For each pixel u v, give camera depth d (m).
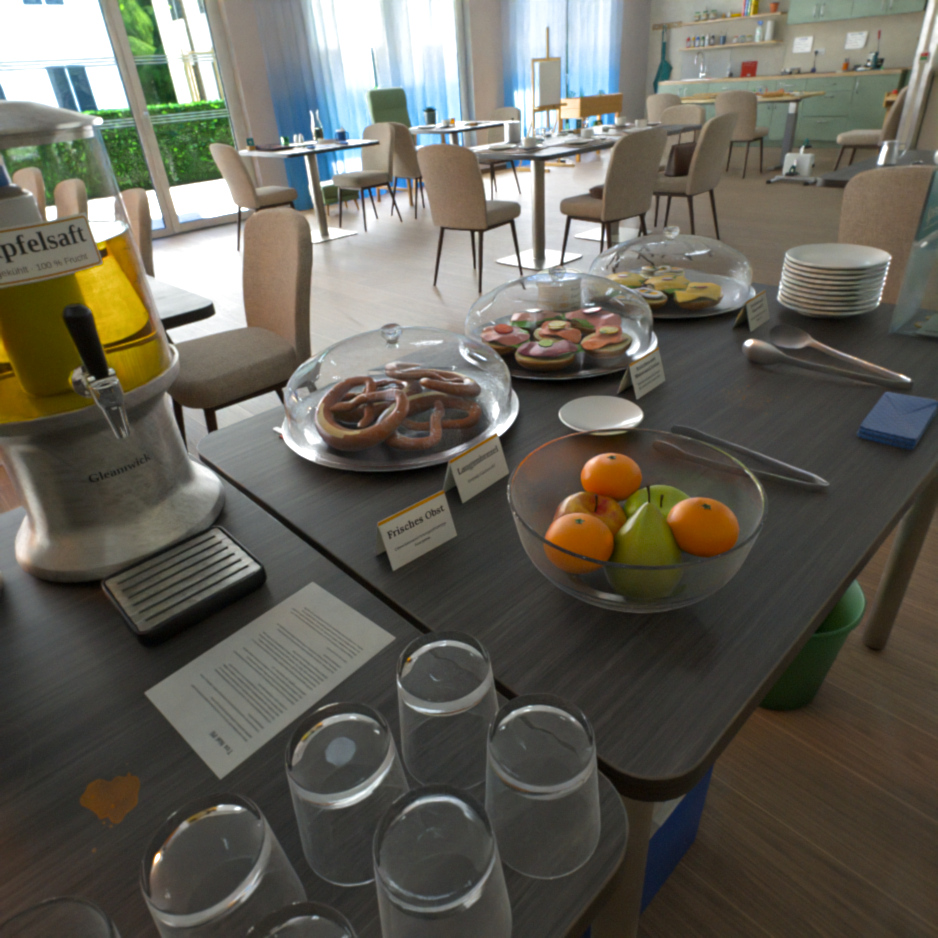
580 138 4.292
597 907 0.408
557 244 5.073
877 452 0.804
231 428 0.985
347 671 0.562
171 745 0.510
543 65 8.202
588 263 4.525
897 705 1.352
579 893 0.399
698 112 5.176
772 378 1.006
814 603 0.594
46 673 0.584
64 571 0.679
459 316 3.724
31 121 0.523
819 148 8.801
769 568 0.638
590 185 7.437
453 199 3.912
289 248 2.046
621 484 0.644
